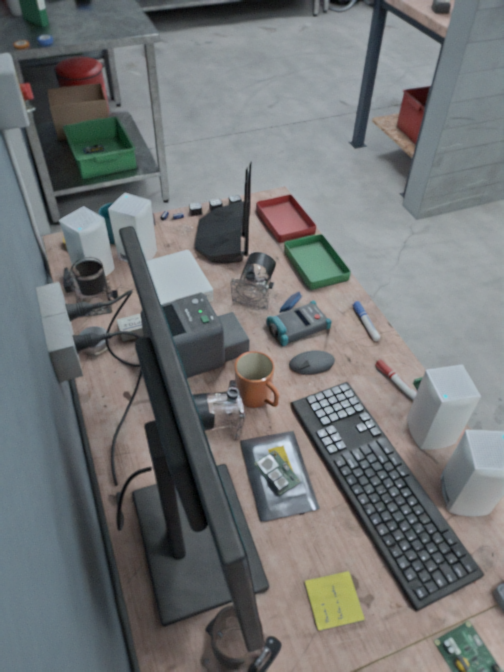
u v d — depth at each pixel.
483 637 0.874
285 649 0.858
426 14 2.624
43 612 0.380
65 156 3.048
